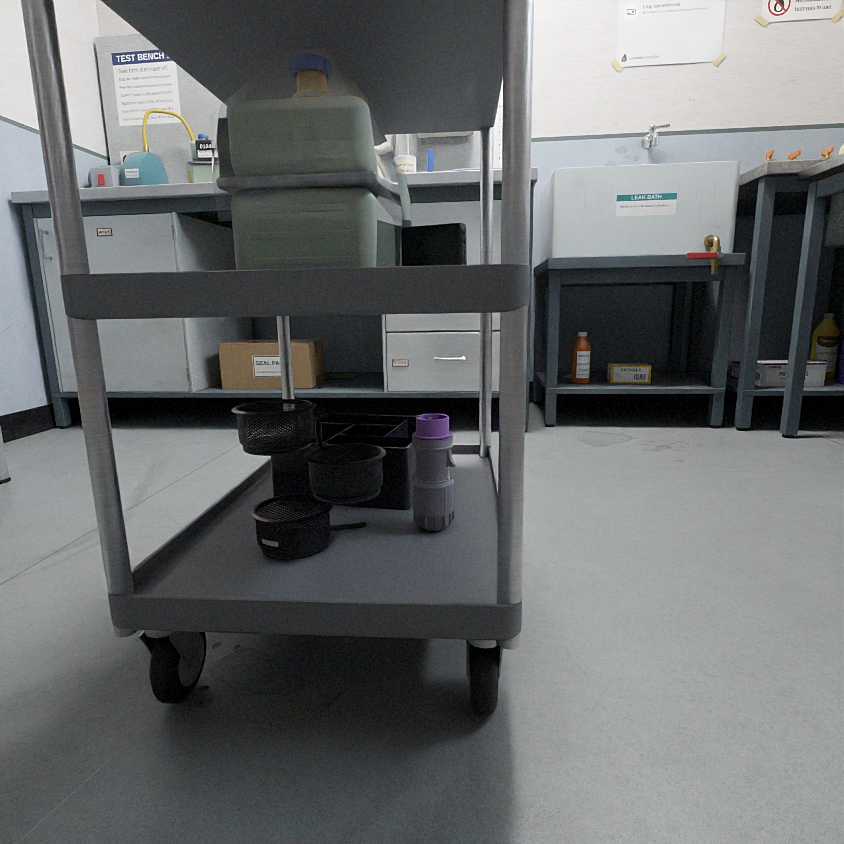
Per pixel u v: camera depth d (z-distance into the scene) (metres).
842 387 1.943
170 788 0.542
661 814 0.505
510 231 0.474
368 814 0.511
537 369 2.500
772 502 1.270
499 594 0.550
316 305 0.495
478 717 0.628
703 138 2.290
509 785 0.539
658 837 0.483
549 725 0.614
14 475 1.585
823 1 2.142
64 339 2.111
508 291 0.480
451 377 1.978
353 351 2.642
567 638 0.773
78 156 2.346
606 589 0.902
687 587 0.903
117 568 0.573
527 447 1.790
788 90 2.220
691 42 2.220
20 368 2.057
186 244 2.045
